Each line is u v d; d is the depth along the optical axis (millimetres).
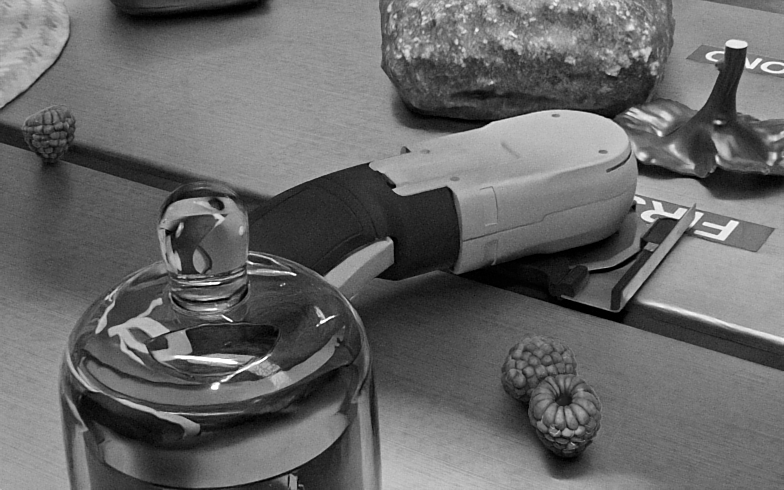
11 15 808
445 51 684
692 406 510
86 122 720
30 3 834
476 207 552
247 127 711
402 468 484
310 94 742
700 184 649
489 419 506
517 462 485
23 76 760
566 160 571
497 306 567
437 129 704
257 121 716
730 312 560
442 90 694
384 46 708
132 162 687
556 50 677
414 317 562
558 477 478
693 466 482
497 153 582
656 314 567
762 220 620
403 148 586
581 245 585
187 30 820
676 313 563
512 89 686
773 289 573
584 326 554
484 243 560
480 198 552
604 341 545
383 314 565
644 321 567
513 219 560
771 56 769
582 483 475
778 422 501
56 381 532
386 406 514
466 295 575
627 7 680
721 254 597
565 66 680
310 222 532
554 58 679
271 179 663
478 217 553
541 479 478
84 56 792
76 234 624
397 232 546
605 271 588
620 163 578
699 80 745
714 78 747
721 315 558
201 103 736
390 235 547
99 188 660
